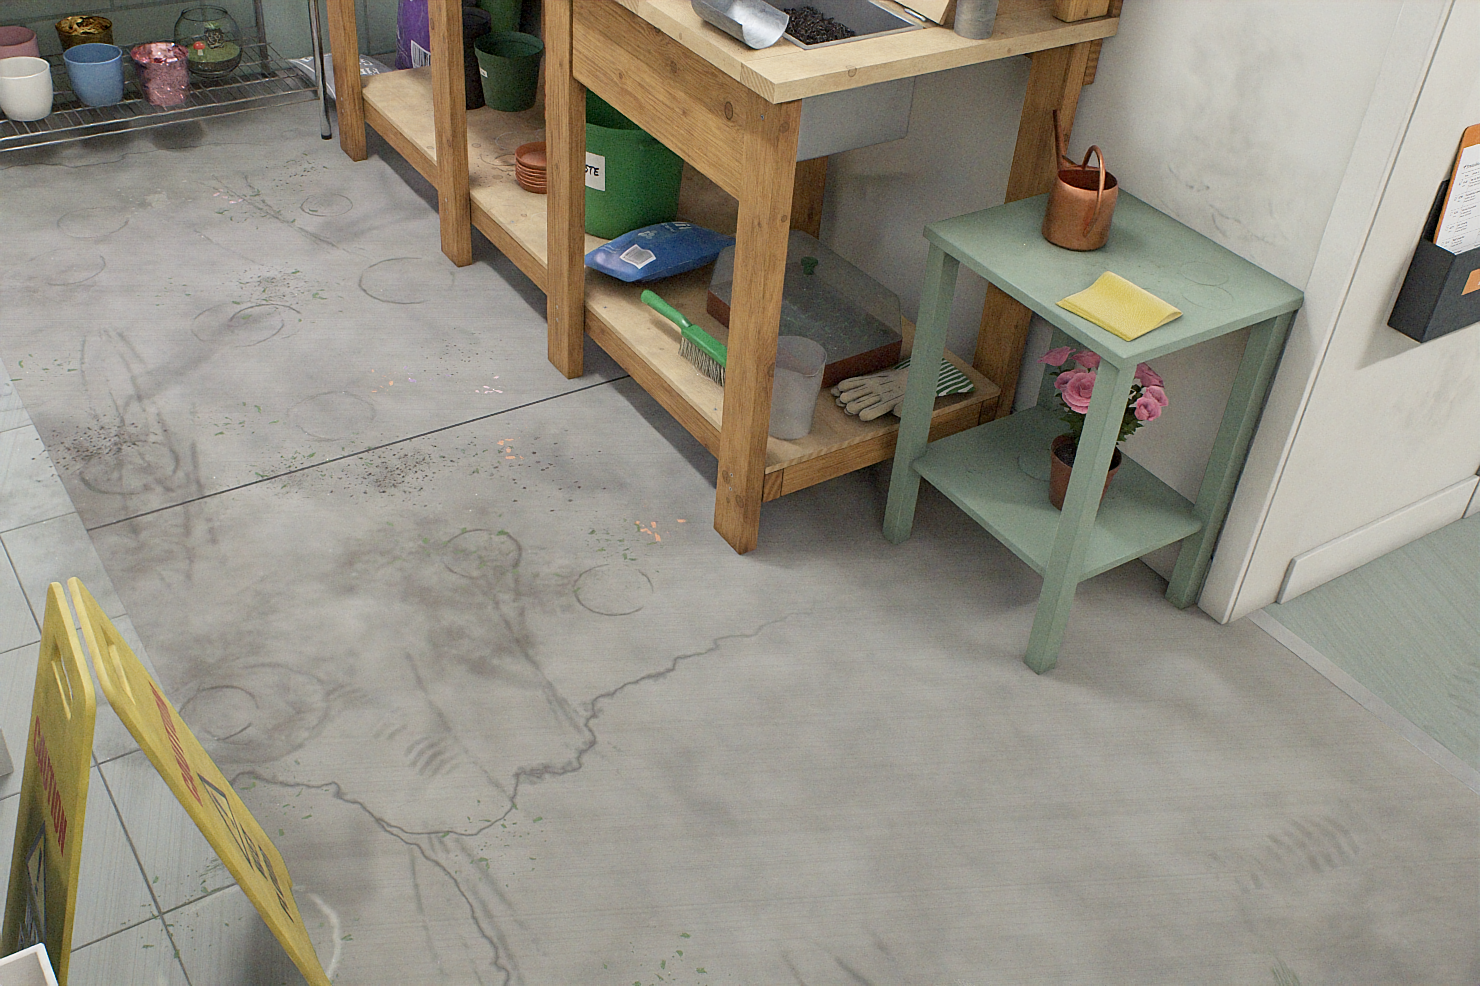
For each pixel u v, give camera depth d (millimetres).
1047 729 2370
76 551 2551
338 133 3921
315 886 2041
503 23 4045
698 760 2268
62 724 1556
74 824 1523
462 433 2897
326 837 2107
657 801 2199
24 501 2647
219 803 1764
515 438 2896
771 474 2585
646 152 3045
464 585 2548
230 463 2773
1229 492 2484
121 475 2724
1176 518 2518
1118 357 2088
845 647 2489
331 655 2394
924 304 2434
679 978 1964
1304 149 2203
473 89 3624
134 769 2182
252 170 3720
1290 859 2193
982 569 2675
